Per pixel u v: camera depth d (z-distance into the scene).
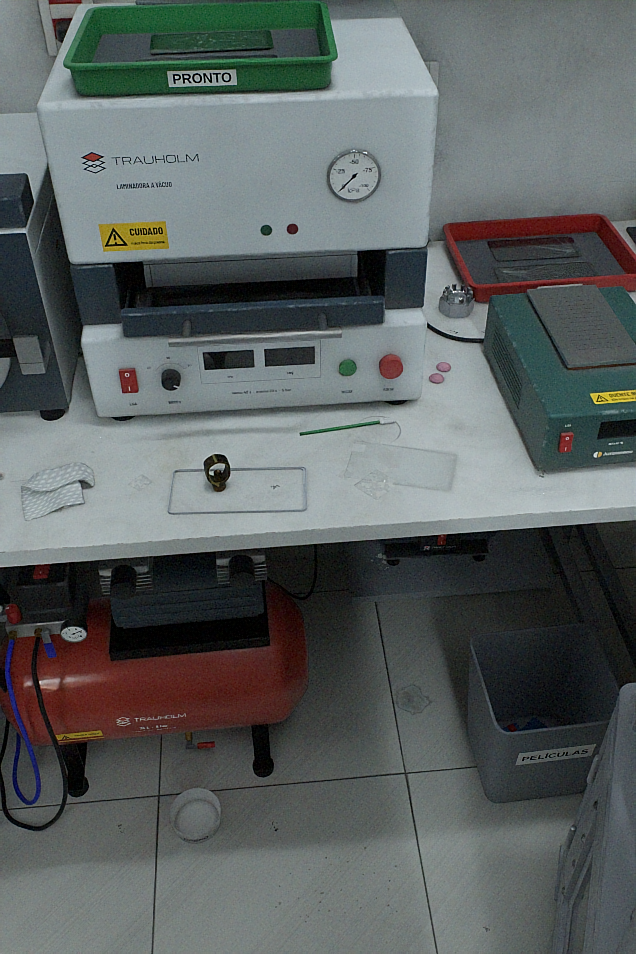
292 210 1.029
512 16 1.351
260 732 1.646
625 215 1.587
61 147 0.960
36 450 1.143
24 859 1.570
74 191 0.993
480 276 1.436
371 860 1.563
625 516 1.070
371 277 1.164
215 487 1.078
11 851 1.581
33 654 1.405
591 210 1.575
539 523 1.064
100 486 1.092
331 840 1.590
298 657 1.548
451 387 1.233
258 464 1.119
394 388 1.171
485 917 1.492
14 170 1.142
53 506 1.059
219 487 1.076
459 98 1.425
